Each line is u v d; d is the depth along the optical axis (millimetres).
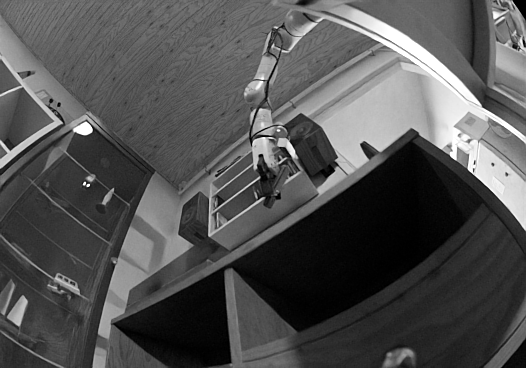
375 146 2078
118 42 1159
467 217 163
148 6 1023
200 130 1786
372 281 485
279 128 554
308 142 835
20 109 548
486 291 79
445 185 195
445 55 101
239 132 1847
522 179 377
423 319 118
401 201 304
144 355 501
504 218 88
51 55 983
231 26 1265
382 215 318
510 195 540
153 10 1061
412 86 1618
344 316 181
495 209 102
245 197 1048
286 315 388
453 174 165
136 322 475
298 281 403
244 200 1059
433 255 148
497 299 64
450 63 105
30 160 499
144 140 1754
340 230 322
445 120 1520
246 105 1700
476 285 92
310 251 344
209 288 378
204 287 374
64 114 1137
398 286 160
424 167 233
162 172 1989
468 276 103
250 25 1270
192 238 1088
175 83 1496
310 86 1545
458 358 68
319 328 189
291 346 194
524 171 362
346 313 181
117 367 398
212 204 1175
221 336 577
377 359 125
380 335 139
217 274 351
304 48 1418
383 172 260
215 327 517
